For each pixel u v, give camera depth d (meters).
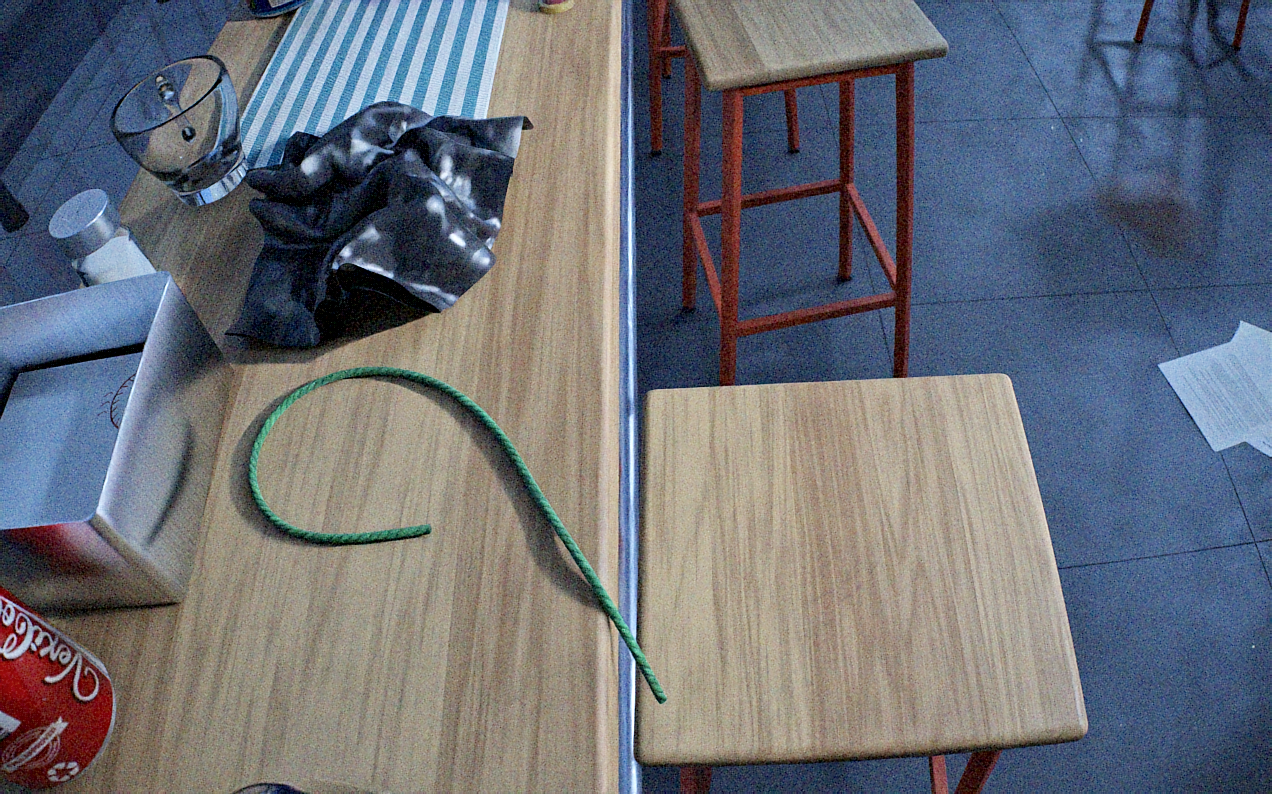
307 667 0.345
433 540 0.375
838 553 0.664
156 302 0.405
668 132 2.204
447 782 0.311
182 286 0.496
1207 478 1.459
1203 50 2.254
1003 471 0.688
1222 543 1.380
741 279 1.872
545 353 0.431
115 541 0.323
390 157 0.480
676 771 1.287
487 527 0.376
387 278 0.418
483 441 0.404
